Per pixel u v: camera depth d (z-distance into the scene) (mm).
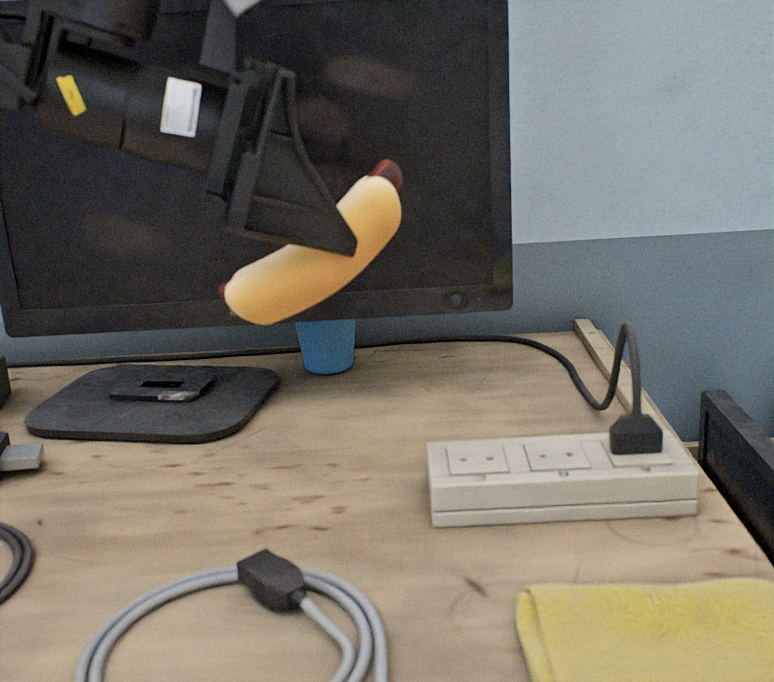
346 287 824
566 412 824
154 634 549
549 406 839
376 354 1003
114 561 630
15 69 536
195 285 825
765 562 582
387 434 802
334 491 708
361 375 944
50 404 890
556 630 503
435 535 637
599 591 530
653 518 641
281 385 931
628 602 520
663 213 1005
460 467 657
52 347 1057
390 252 815
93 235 812
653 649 495
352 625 546
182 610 571
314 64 767
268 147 573
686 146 983
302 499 699
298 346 1025
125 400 887
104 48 765
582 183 996
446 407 851
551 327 1045
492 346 1005
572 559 599
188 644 538
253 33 760
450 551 617
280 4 751
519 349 991
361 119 780
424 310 828
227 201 576
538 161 989
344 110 778
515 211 1006
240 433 823
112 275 823
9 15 579
